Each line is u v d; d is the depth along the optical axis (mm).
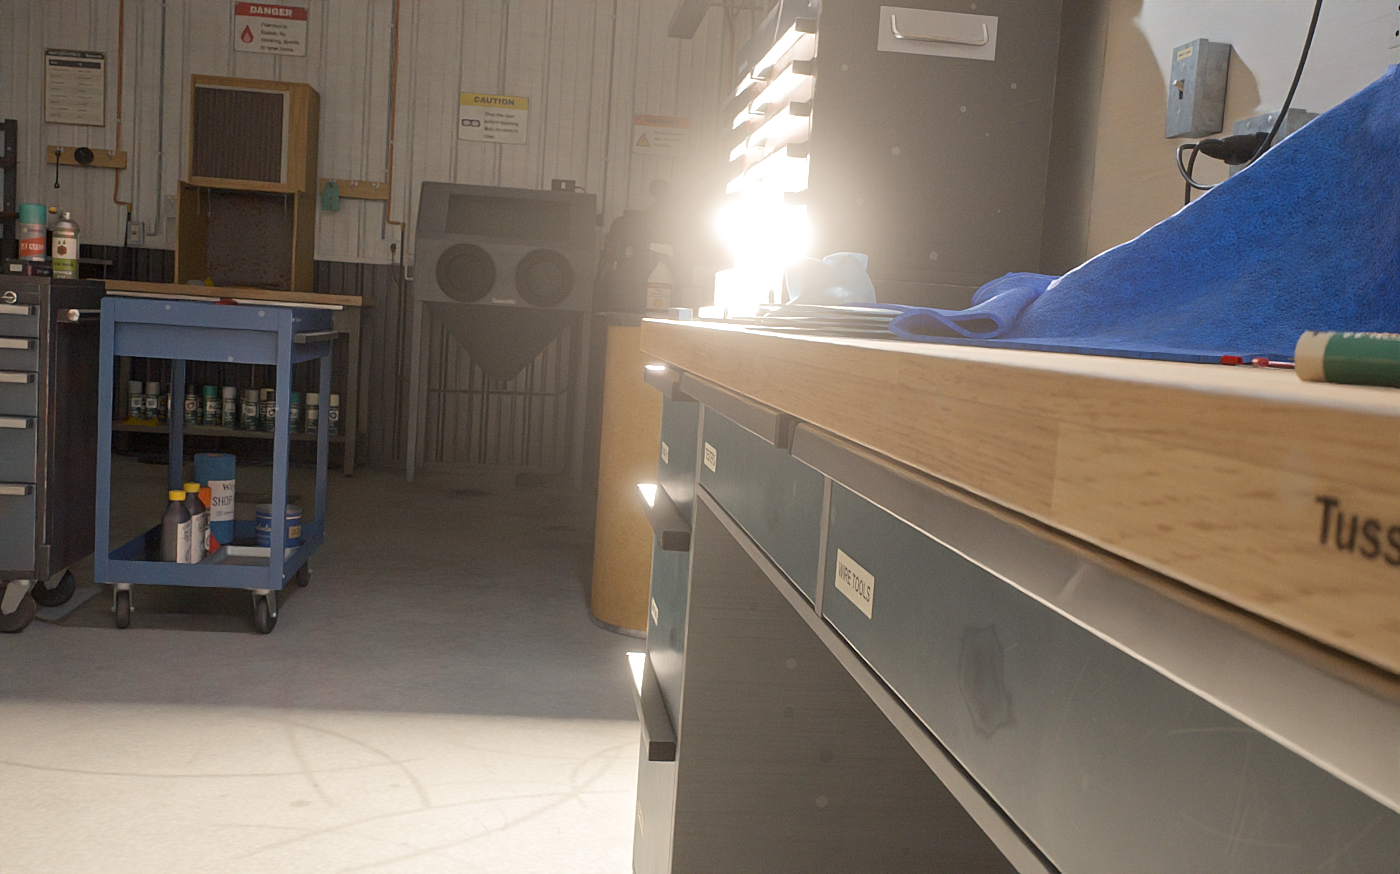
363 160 7131
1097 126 2111
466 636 3690
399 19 7093
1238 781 338
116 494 5731
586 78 7221
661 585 1773
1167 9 1891
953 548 482
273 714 2903
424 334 7169
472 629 3774
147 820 2288
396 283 7233
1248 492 274
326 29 7049
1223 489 284
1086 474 355
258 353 3466
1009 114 2057
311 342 3777
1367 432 236
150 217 7062
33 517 3342
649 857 1731
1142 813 389
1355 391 312
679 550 1496
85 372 3581
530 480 6859
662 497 1777
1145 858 385
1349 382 359
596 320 7367
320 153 7104
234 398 6919
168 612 3741
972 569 548
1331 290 870
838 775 1511
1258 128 1540
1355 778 244
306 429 6828
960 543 475
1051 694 460
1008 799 494
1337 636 242
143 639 3442
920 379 513
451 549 4969
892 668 657
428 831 2319
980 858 1539
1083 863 426
